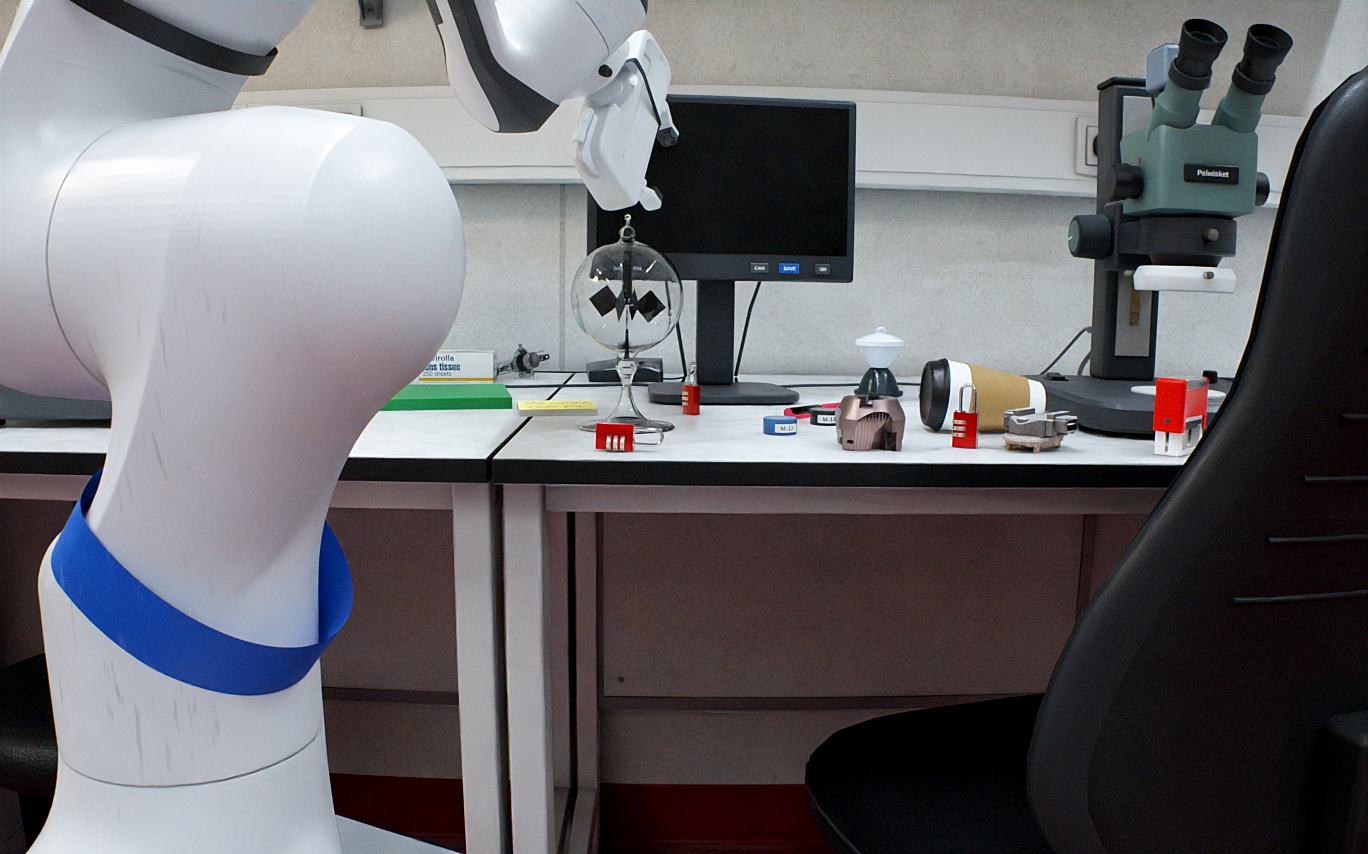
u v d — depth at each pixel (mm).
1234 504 524
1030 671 1509
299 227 309
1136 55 1455
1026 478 776
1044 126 1398
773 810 1616
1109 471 776
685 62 1460
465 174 1411
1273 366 502
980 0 1445
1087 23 1449
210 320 319
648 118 1022
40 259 338
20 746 849
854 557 1484
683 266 1150
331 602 430
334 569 435
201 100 410
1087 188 1412
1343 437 507
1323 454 510
